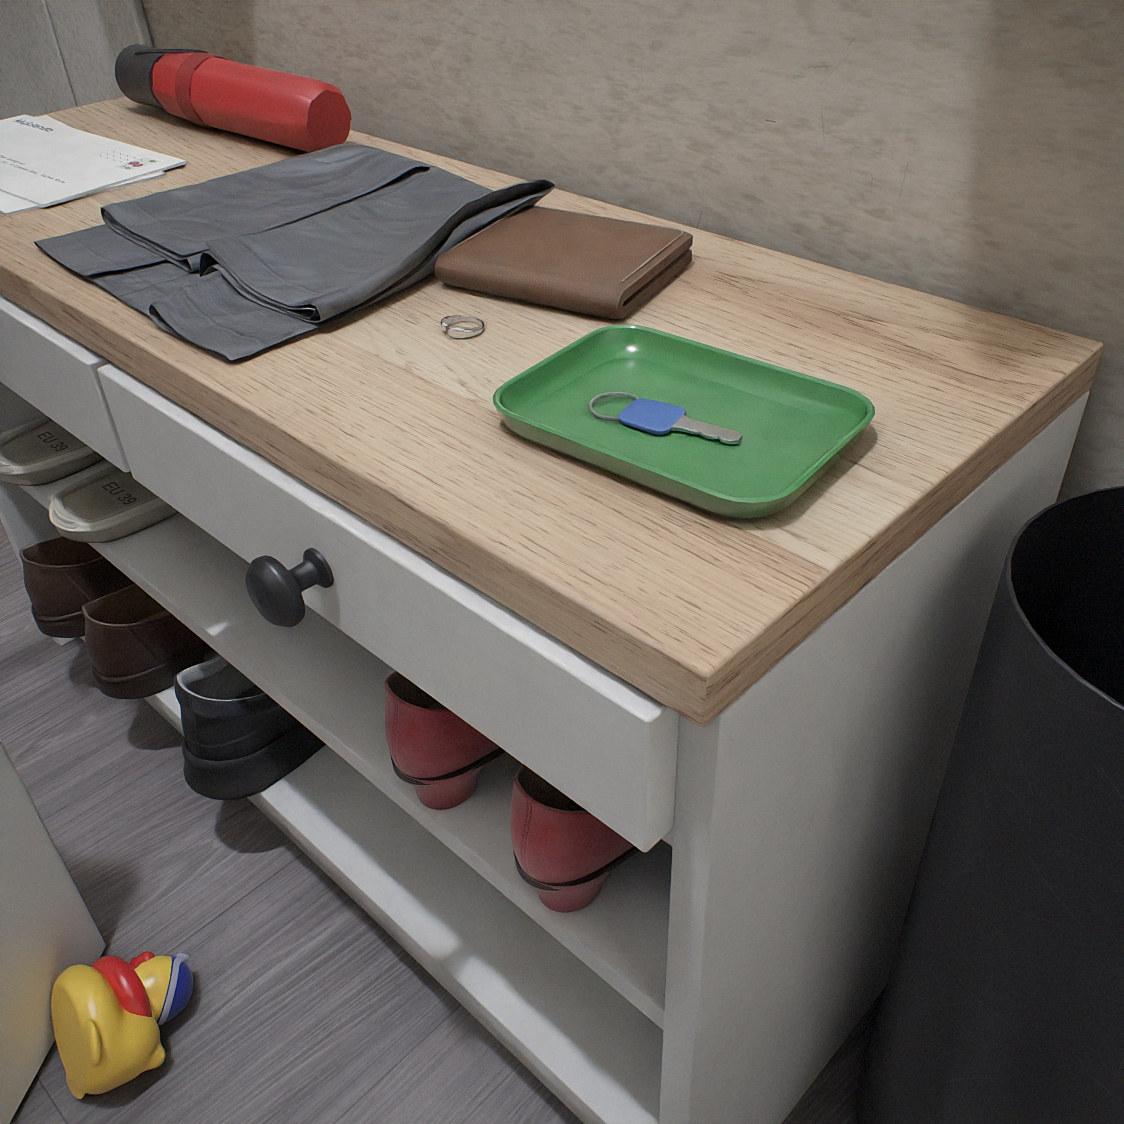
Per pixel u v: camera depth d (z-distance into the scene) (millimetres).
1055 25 464
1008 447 450
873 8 515
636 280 527
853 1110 686
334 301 524
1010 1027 478
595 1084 630
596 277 527
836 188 573
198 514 560
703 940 423
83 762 949
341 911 816
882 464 415
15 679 1039
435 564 419
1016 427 446
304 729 827
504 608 396
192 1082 715
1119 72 455
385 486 415
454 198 652
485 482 414
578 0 636
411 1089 706
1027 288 525
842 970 629
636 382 469
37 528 1005
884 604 417
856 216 572
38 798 917
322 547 467
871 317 521
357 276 558
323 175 698
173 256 599
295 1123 691
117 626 860
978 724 446
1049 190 497
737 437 423
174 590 754
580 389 466
